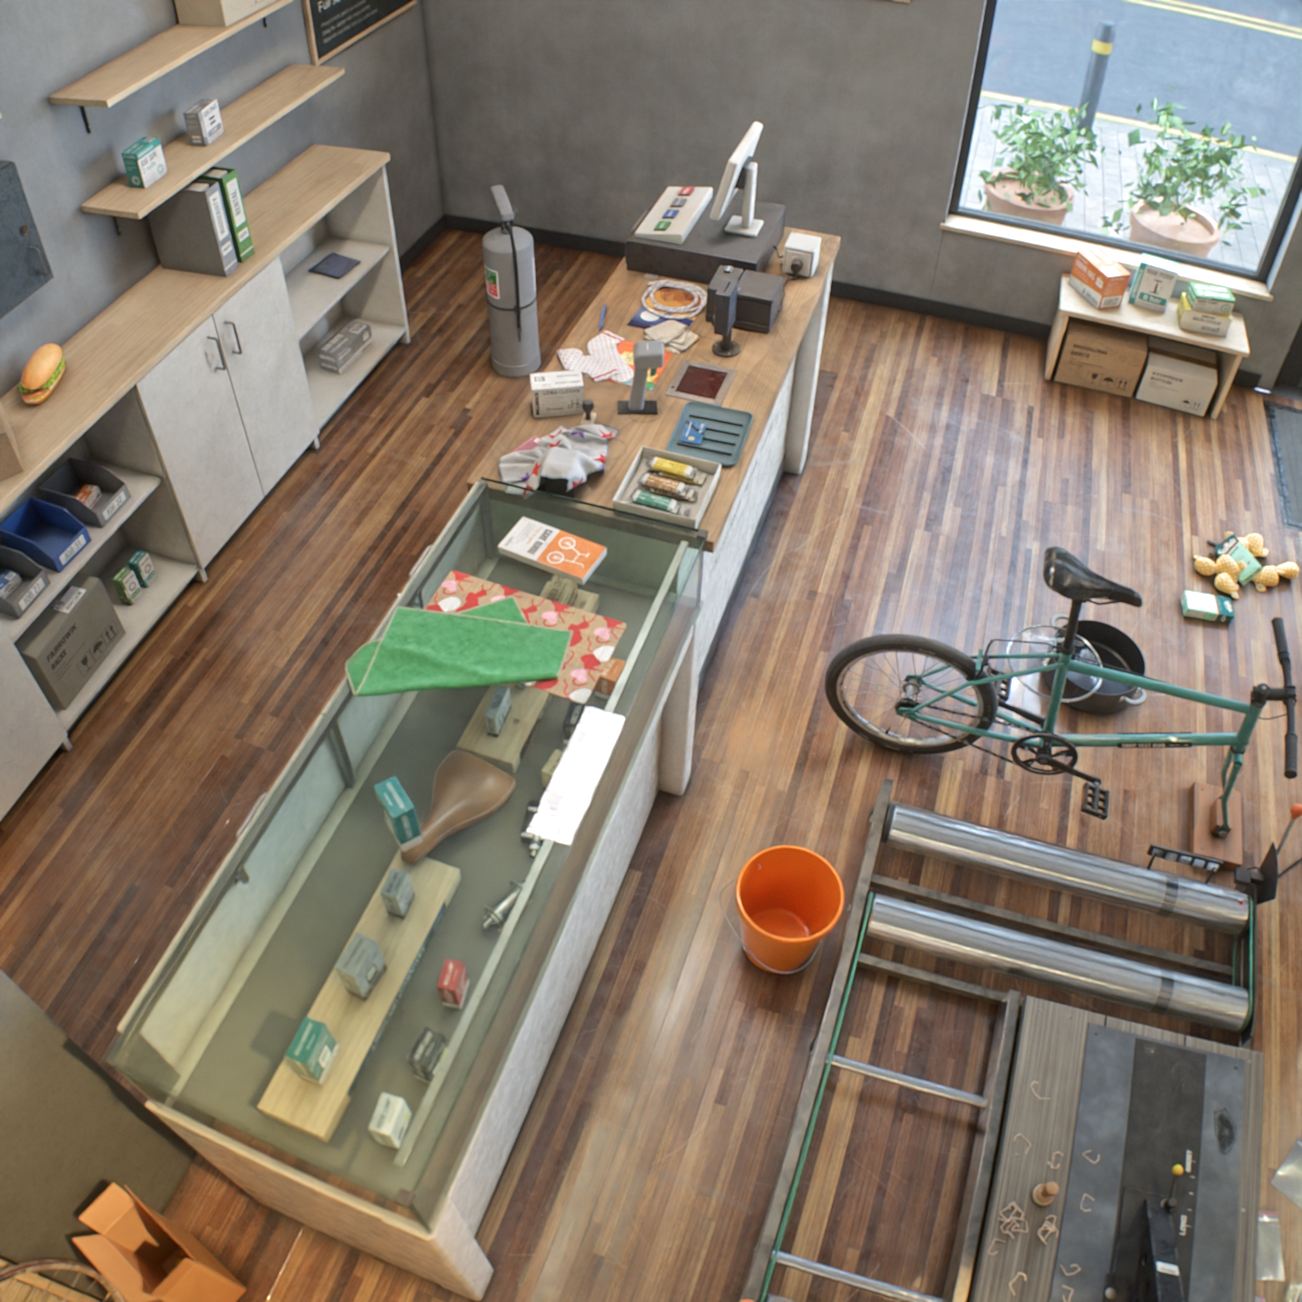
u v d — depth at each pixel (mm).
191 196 3247
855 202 4616
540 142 4960
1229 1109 2183
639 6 4347
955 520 3872
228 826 2995
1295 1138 2269
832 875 2590
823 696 3314
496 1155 2225
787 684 3350
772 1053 2524
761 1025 2577
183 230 3354
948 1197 2251
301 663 3429
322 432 4278
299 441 4033
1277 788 3007
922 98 4195
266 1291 2114
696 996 2637
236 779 3111
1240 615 3514
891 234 4657
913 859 2901
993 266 4578
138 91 3194
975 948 2533
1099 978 2452
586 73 4641
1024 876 2704
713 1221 2239
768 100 4440
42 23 2745
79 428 2886
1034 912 2769
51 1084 1759
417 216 5170
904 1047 2521
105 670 3295
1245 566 3596
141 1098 2424
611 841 2582
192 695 3335
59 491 3250
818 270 3310
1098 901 2676
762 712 3275
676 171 4823
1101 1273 1956
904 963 2682
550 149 4968
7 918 2761
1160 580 3641
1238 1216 2012
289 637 3508
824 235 3473
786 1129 2387
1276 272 4095
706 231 3278
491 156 5102
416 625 2208
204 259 3413
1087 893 2661
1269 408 4359
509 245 4115
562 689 2093
